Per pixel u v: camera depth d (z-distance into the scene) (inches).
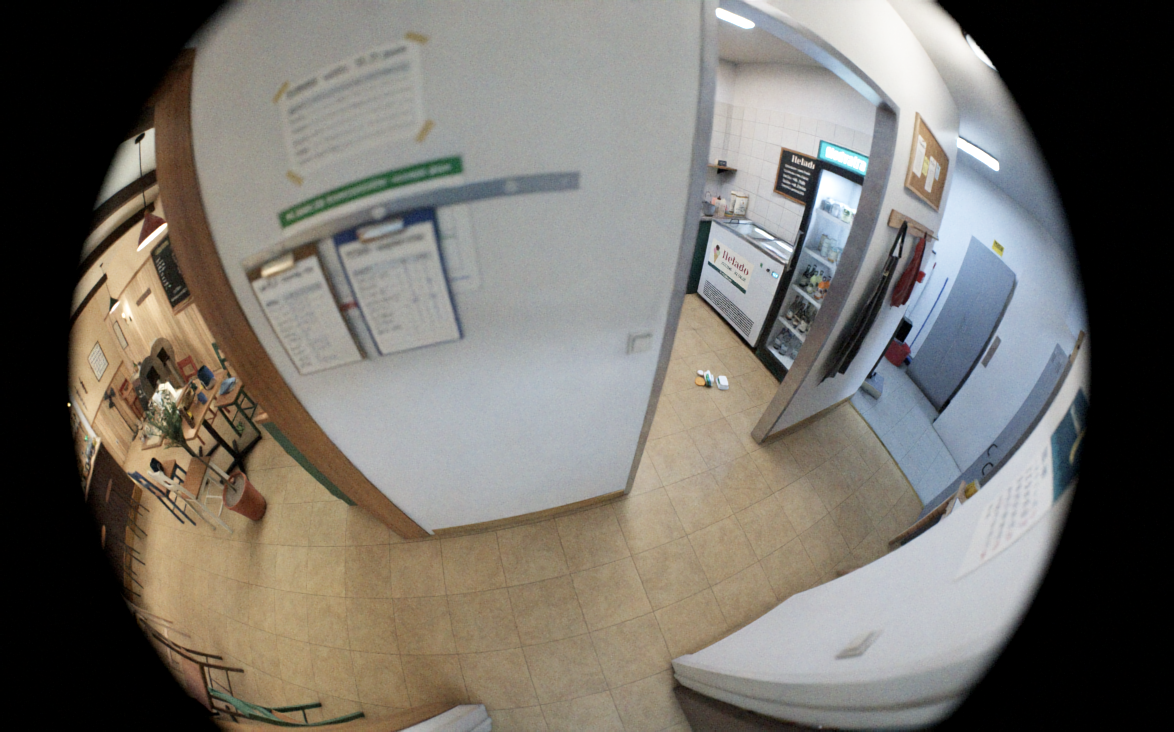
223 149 8.76
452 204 21.16
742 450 76.22
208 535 39.90
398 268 22.45
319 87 10.64
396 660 36.98
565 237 26.08
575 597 51.73
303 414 28.63
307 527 54.82
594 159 21.89
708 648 38.71
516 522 63.58
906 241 39.59
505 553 58.20
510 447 44.31
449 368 31.90
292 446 43.73
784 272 82.13
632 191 24.59
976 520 9.06
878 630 10.21
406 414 34.37
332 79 10.73
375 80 12.42
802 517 60.24
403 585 50.06
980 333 51.30
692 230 28.54
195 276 13.18
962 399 57.71
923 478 59.14
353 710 23.89
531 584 53.52
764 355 99.27
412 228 20.71
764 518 61.68
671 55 16.22
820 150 52.83
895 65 12.44
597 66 16.37
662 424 83.36
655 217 26.85
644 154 22.41
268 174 13.00
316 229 17.97
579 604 50.64
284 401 26.47
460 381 33.52
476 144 18.68
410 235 21.02
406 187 19.01
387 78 12.71
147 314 48.94
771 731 10.34
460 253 24.15
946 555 10.37
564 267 28.07
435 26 11.01
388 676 33.61
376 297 23.36
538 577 54.70
